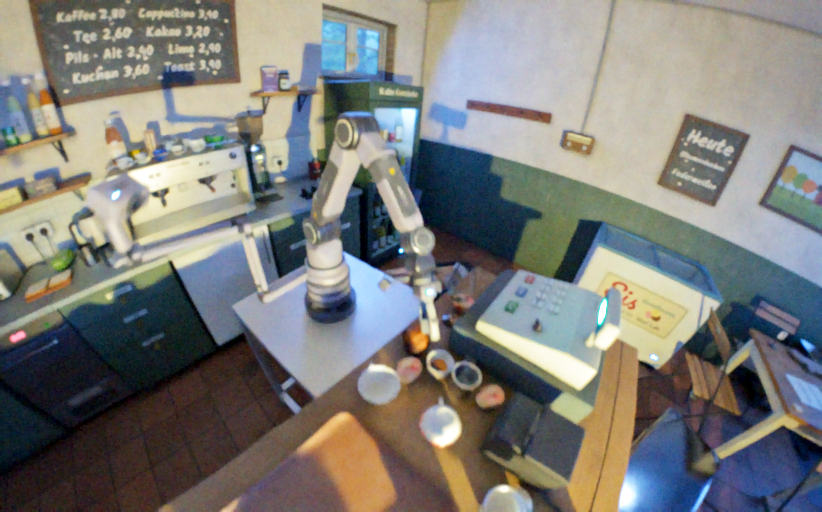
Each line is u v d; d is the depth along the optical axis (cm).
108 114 96.0
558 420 46.7
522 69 199.5
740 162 115.3
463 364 64.6
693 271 145.6
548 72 186.6
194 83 122.9
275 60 154.5
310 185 198.3
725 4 79.2
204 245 121.4
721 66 101.5
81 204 100.7
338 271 84.4
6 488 50.5
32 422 66.6
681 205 156.0
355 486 43.9
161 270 109.1
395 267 265.6
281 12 138.6
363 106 170.9
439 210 332.3
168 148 117.0
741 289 136.6
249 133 159.3
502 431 46.2
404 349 74.7
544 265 263.8
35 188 70.0
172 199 123.0
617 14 131.5
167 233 109.4
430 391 64.8
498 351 64.0
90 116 89.2
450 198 313.7
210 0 104.1
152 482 85.9
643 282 152.2
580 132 191.4
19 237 77.6
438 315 88.9
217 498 37.3
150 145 104.4
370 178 199.5
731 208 129.1
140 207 35.3
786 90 77.6
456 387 61.2
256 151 157.4
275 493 40.4
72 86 75.5
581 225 222.0
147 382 118.5
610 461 46.7
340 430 53.9
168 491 85.1
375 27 211.3
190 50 111.9
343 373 75.1
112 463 85.8
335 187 63.0
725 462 94.6
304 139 202.6
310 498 40.8
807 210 88.3
